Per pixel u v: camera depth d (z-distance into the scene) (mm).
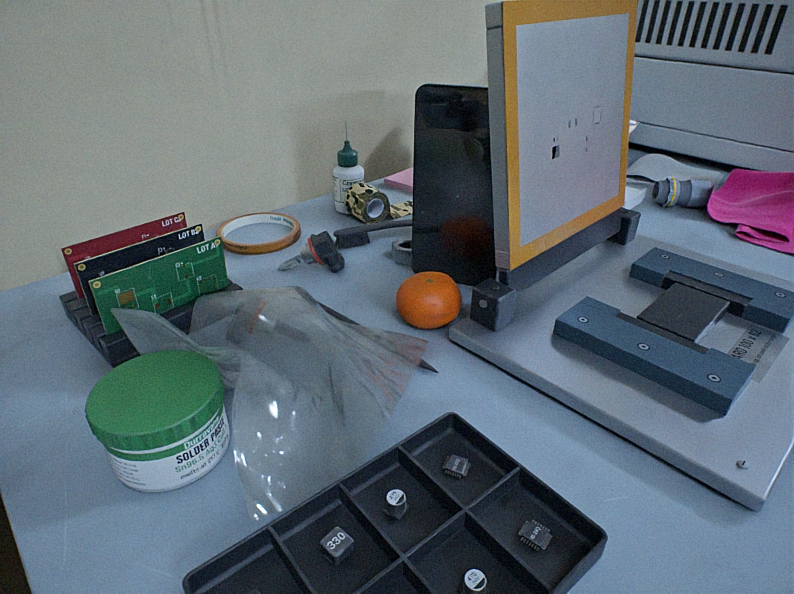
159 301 402
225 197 619
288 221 591
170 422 270
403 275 499
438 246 473
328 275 499
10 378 374
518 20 333
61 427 334
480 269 469
